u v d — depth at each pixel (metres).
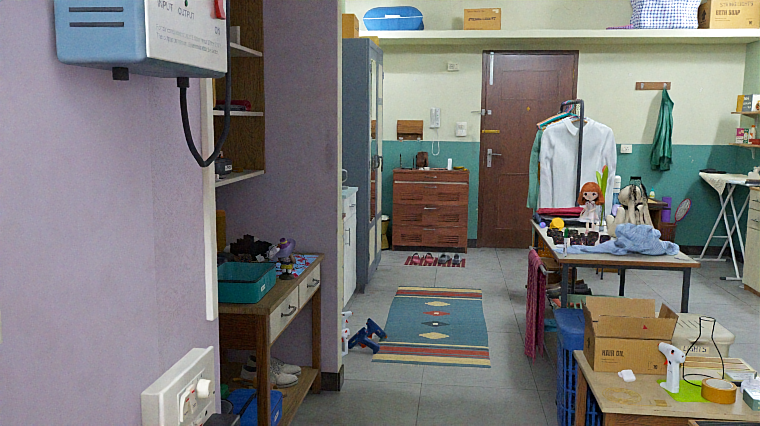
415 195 6.641
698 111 6.537
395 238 6.719
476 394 3.264
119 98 0.762
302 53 3.072
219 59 0.805
